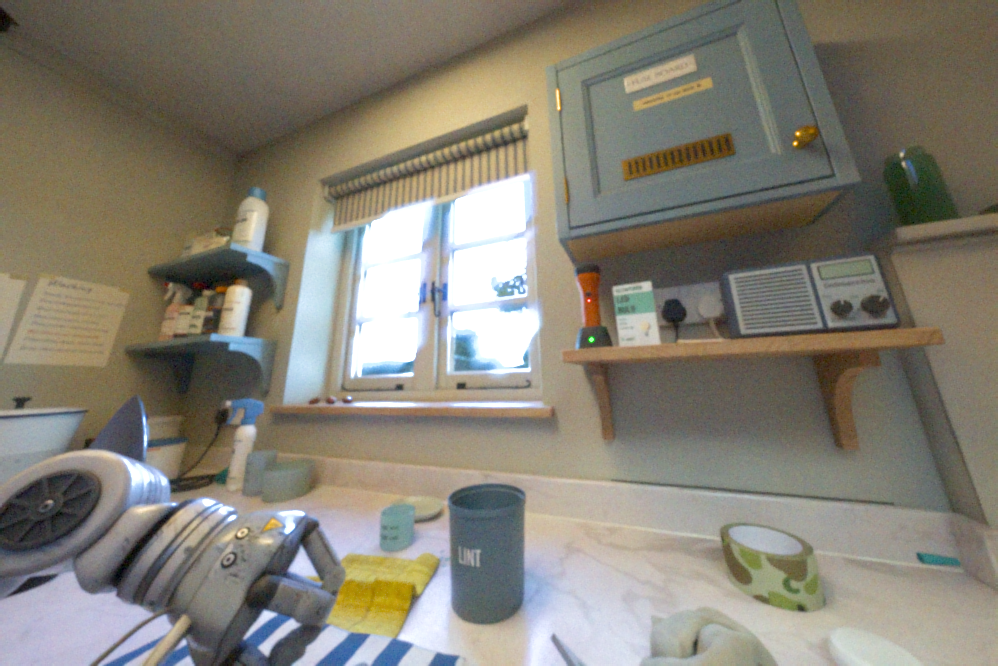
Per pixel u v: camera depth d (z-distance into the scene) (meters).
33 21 1.048
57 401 1.071
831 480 0.553
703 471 0.623
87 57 1.165
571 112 0.746
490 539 0.407
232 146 1.614
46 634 0.392
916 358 0.522
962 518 0.464
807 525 0.534
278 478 0.826
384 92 1.314
